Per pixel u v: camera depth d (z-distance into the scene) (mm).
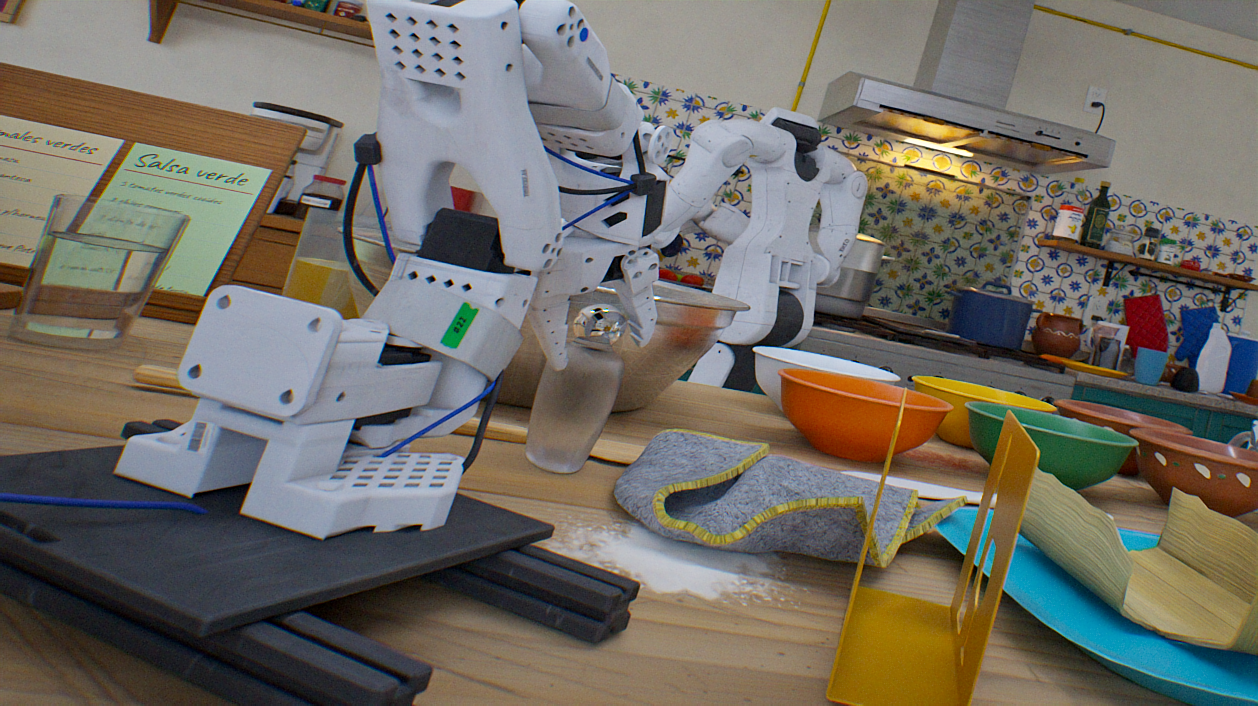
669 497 546
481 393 428
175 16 2899
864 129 3275
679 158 3145
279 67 2950
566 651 334
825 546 481
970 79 3216
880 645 391
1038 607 440
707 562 457
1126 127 3593
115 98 870
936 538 592
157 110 878
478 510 388
